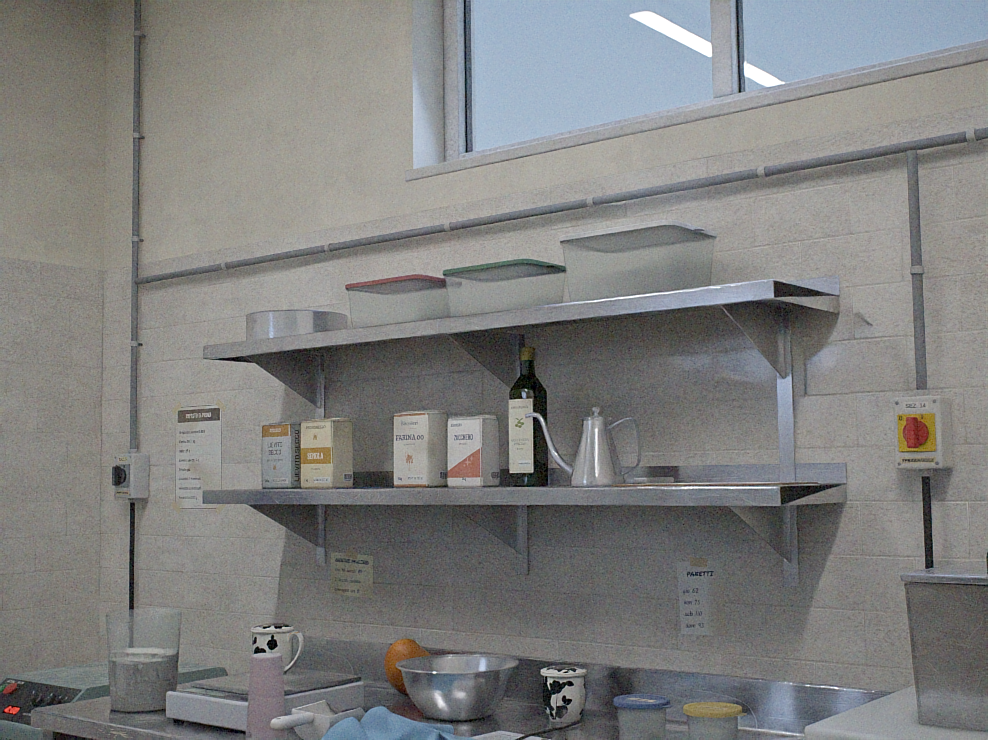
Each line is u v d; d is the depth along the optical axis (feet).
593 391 9.109
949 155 7.610
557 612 9.192
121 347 12.669
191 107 12.193
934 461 7.351
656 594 8.689
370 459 10.446
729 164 8.532
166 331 12.233
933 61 7.691
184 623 11.808
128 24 12.915
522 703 9.204
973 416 7.432
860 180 7.952
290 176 11.255
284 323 9.959
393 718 7.663
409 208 10.336
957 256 7.545
